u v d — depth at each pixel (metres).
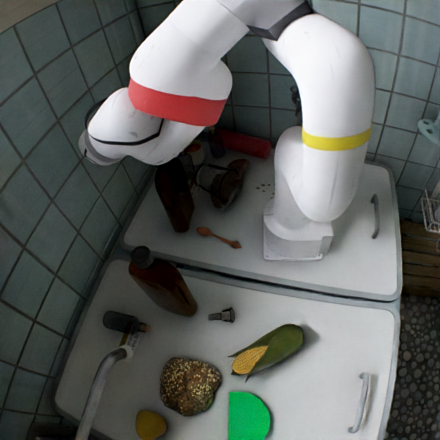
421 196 0.781
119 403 0.457
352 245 0.597
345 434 0.367
